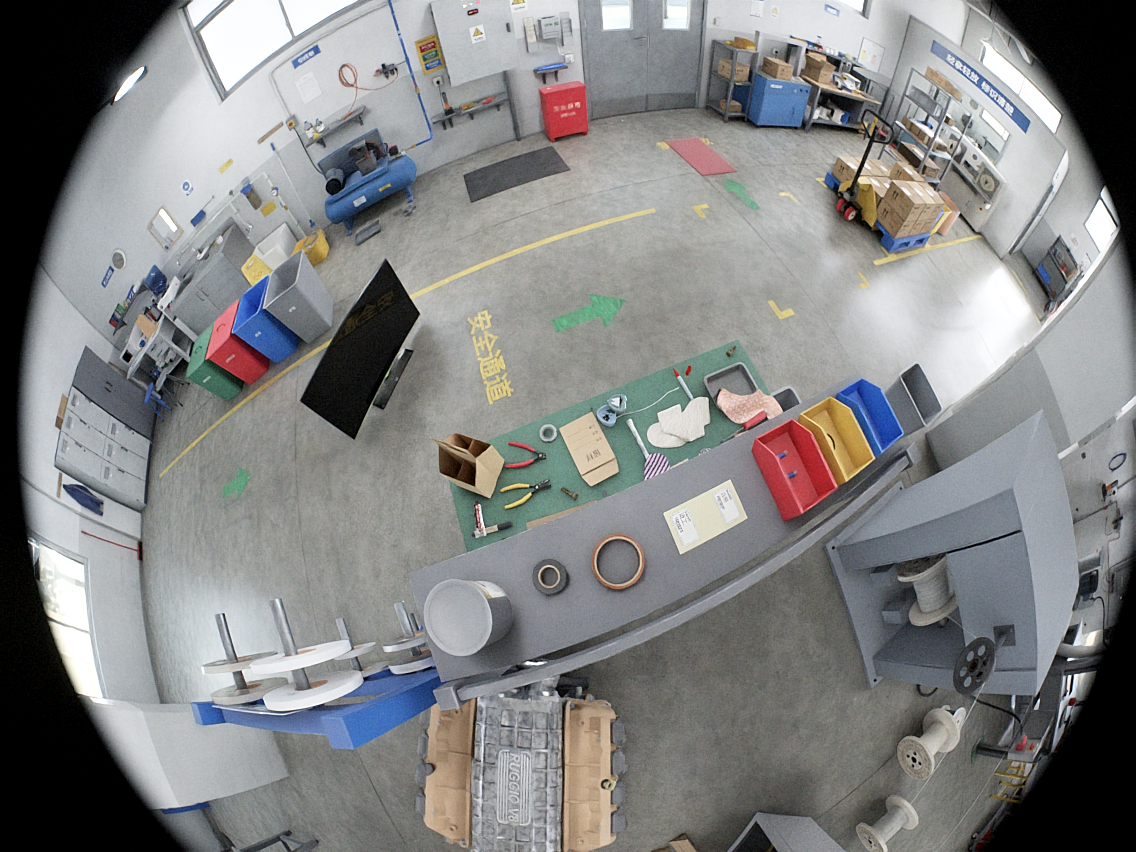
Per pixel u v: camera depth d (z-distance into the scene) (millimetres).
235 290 2579
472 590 493
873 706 1256
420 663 760
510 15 1959
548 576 616
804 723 1319
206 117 1170
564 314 2362
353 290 2681
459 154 3291
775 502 630
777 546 1733
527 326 2348
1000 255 2624
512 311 2405
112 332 1611
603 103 3306
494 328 2363
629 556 620
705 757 1331
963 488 883
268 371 2468
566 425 1200
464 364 2276
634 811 1226
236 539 1897
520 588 610
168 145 990
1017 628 406
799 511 551
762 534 612
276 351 2367
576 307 2378
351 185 2629
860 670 1376
